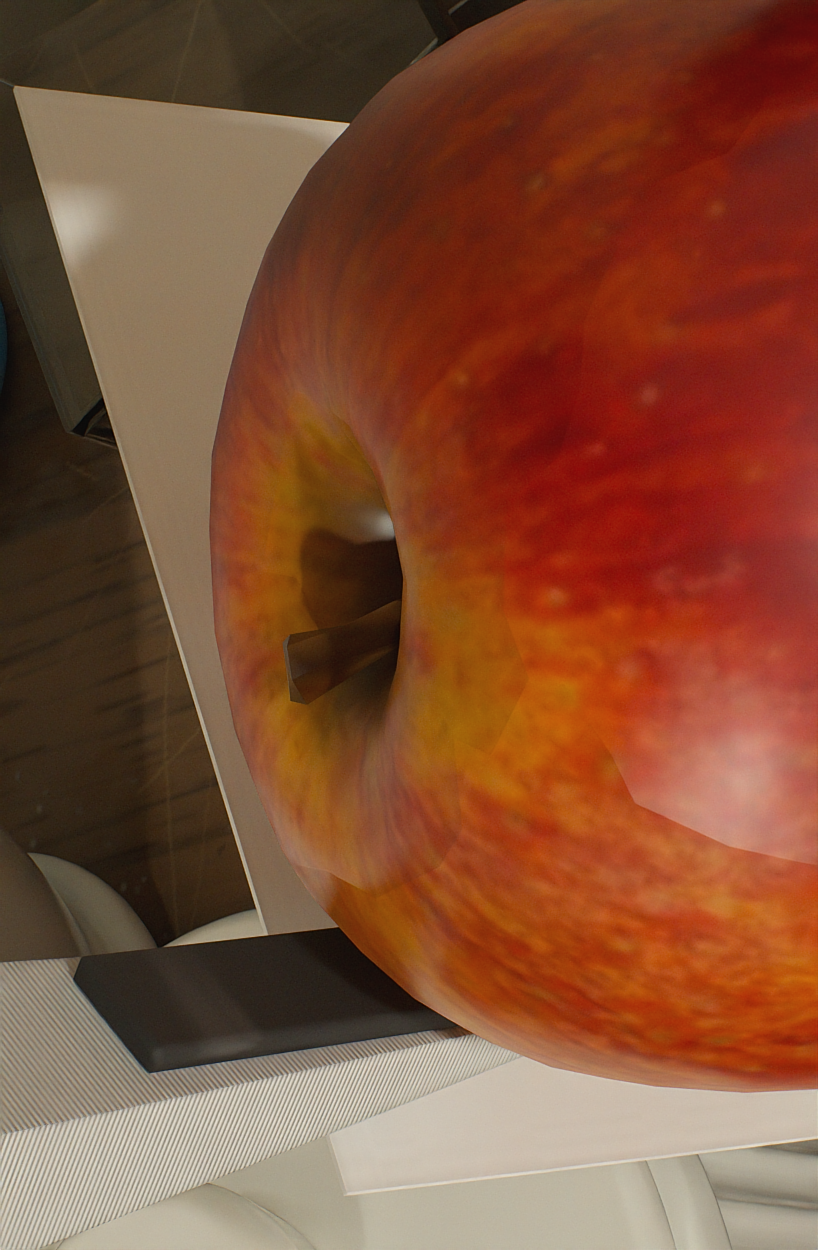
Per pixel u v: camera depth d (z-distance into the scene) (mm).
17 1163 150
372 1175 179
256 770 165
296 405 158
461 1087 187
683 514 131
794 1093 200
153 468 208
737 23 143
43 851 465
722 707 132
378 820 150
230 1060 161
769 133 136
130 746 455
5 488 492
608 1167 261
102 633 466
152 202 226
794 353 131
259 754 164
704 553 131
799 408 131
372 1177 179
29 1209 153
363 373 145
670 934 138
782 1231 282
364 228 147
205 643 200
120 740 457
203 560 205
